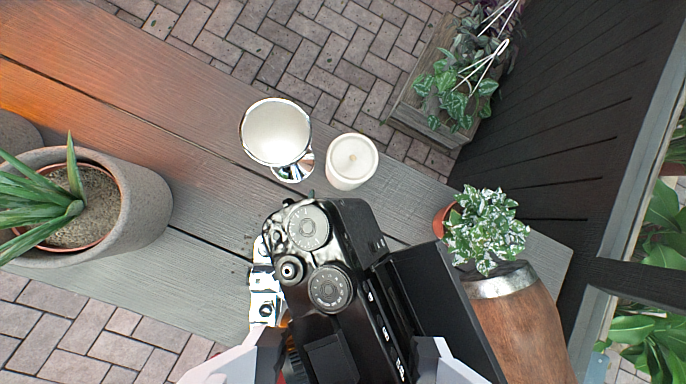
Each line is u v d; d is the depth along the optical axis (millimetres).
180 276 453
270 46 1472
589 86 826
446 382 118
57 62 450
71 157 302
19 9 449
